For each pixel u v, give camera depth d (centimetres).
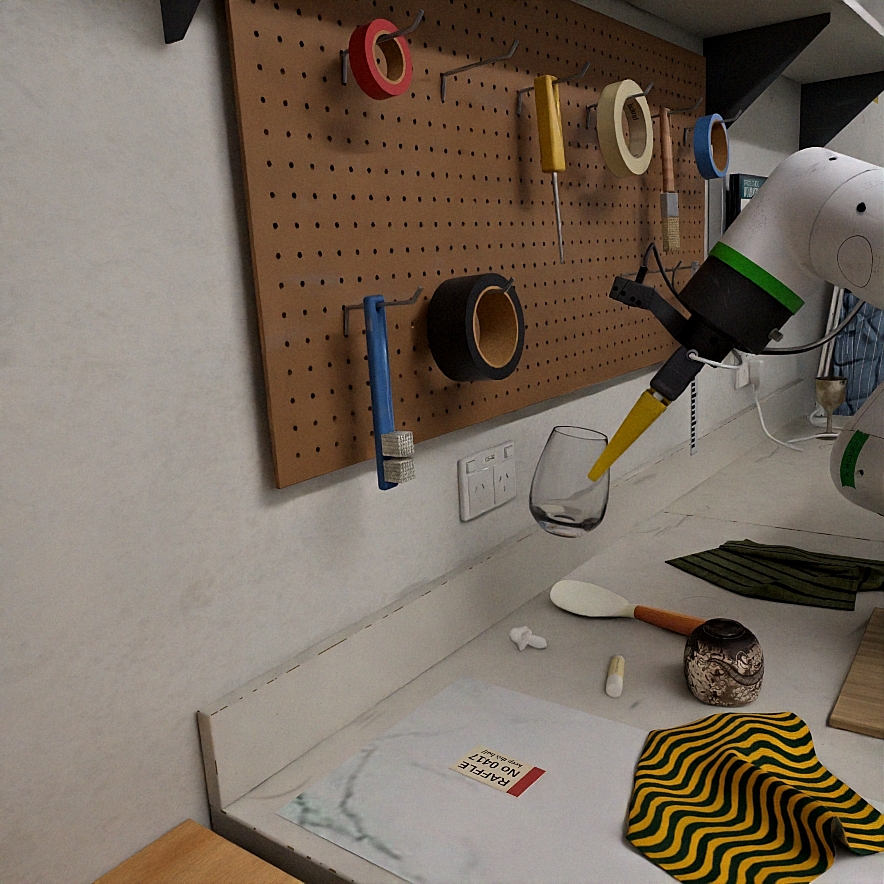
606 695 86.4
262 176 69.2
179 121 65.1
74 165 58.7
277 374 72.3
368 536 87.0
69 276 59.0
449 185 89.5
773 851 62.6
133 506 64.6
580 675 90.8
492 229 96.7
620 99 105.4
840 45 159.7
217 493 71.0
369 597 87.9
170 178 64.9
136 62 61.8
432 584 94.9
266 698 74.7
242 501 73.2
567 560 118.8
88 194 59.7
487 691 88.4
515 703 85.7
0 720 57.7
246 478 73.3
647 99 126.9
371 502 86.9
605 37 114.7
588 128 112.9
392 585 90.8
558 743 78.3
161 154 64.1
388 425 77.9
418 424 88.6
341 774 75.6
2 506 56.6
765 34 141.5
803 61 172.2
